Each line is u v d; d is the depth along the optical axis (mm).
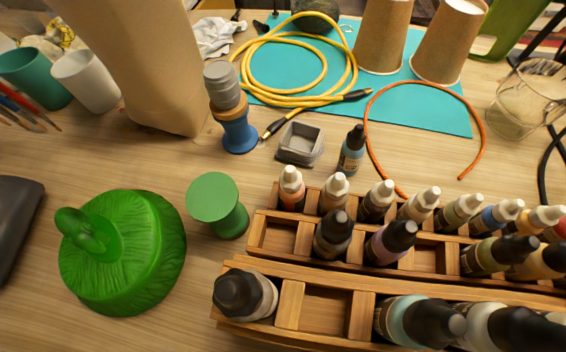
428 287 151
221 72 232
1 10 600
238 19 469
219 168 316
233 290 83
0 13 566
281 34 434
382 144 326
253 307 94
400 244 146
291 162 317
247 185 304
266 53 417
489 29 368
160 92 269
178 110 294
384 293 136
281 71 393
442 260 189
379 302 138
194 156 326
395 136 332
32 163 331
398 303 108
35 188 276
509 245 140
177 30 232
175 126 321
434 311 84
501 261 145
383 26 322
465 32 298
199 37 440
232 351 219
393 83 369
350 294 143
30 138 355
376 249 166
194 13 508
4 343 222
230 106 260
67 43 388
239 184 305
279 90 363
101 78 336
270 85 378
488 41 442
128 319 232
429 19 1590
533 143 323
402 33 331
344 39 408
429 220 246
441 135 332
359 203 276
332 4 410
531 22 341
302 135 334
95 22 194
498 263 150
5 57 335
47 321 230
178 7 215
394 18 309
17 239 249
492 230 216
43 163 330
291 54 414
